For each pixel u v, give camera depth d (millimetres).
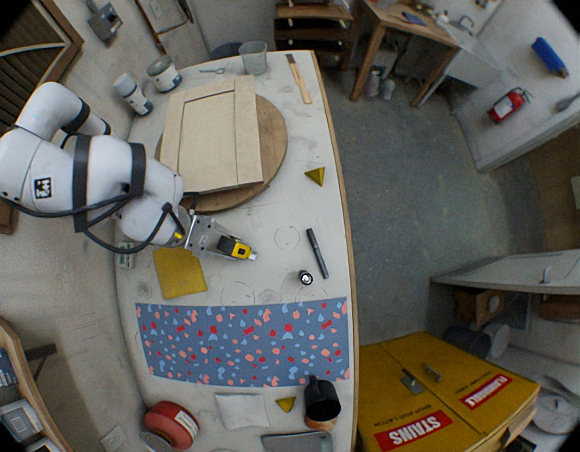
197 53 1103
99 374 320
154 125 586
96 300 407
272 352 486
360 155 1506
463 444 233
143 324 490
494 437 190
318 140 571
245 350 486
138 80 568
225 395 462
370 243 1410
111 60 377
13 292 132
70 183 134
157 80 525
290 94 598
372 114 1569
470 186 1486
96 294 413
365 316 1336
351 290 512
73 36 150
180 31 783
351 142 1522
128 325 489
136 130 585
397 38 1188
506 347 990
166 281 493
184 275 511
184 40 866
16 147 61
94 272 421
